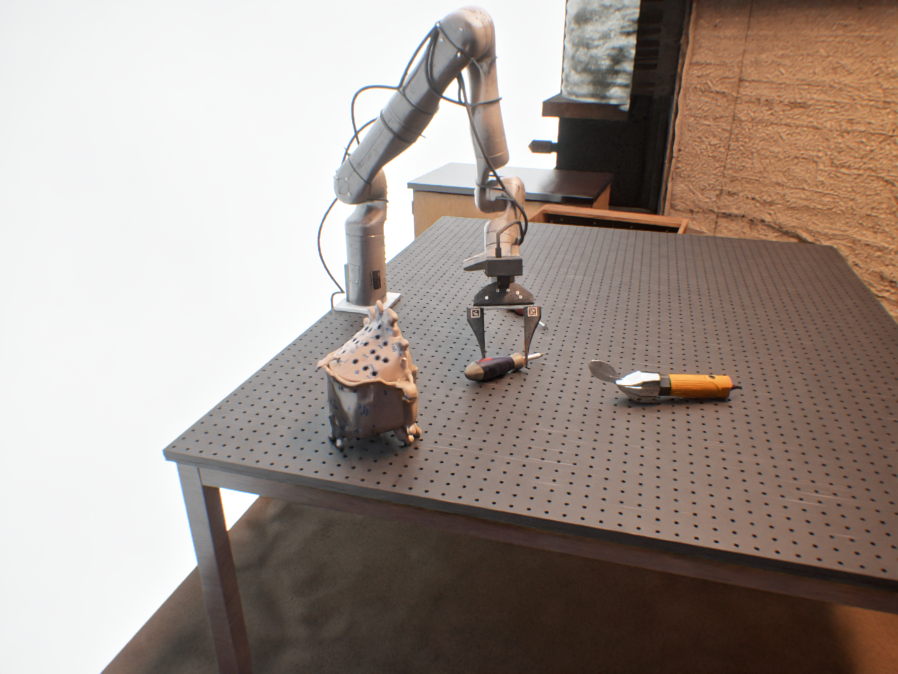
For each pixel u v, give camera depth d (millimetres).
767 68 2579
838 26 2330
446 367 1329
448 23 1178
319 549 2119
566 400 1213
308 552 2106
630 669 1725
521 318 1560
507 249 1327
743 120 2718
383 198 1522
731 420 1156
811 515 926
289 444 1076
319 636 1813
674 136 3021
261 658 1747
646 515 924
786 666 1736
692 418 1159
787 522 912
